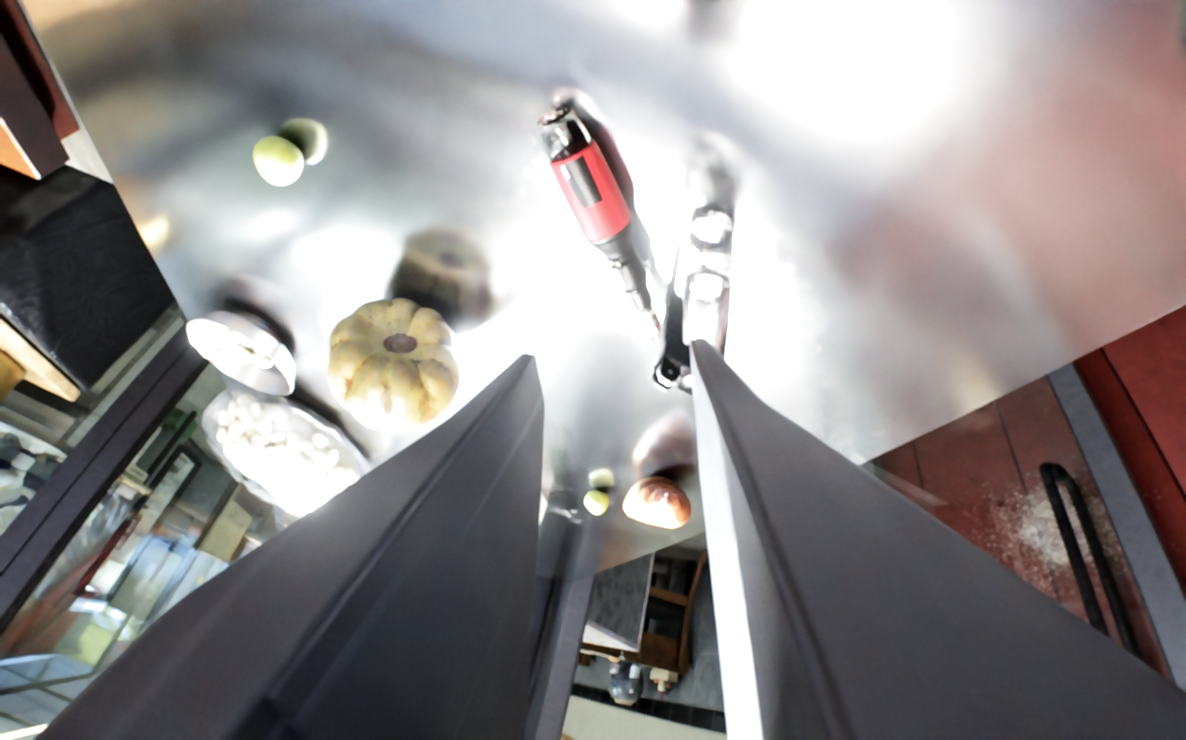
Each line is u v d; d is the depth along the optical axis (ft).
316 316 1.208
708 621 9.411
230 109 0.729
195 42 0.634
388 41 0.592
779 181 0.636
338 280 1.060
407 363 0.922
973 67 0.452
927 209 0.602
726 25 0.495
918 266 0.677
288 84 0.672
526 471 0.262
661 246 0.783
